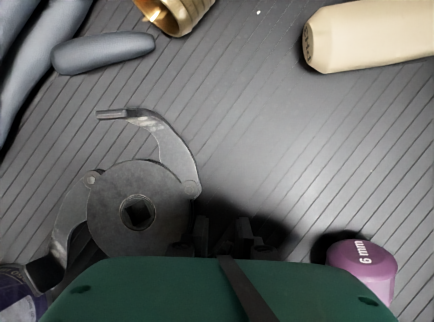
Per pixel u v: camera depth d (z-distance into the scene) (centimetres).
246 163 22.4
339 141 21.9
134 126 23.1
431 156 21.4
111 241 22.1
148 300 9.5
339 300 10.2
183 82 22.7
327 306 9.7
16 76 21.3
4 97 21.4
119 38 20.3
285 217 22.3
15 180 24.1
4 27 18.6
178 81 22.8
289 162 22.2
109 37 20.4
